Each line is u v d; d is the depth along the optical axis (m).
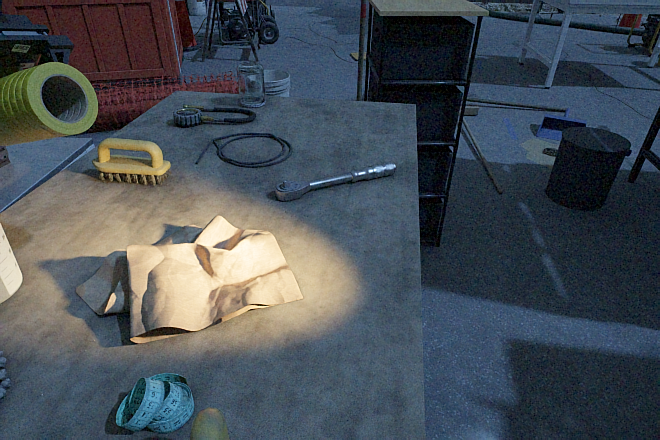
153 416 0.429
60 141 1.141
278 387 0.490
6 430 0.447
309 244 0.711
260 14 5.673
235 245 0.627
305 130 1.108
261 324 0.568
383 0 1.649
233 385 0.492
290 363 0.517
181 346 0.538
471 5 1.553
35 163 1.035
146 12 3.526
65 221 0.764
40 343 0.540
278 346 0.538
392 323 0.570
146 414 0.424
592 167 2.145
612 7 3.574
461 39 1.527
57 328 0.561
